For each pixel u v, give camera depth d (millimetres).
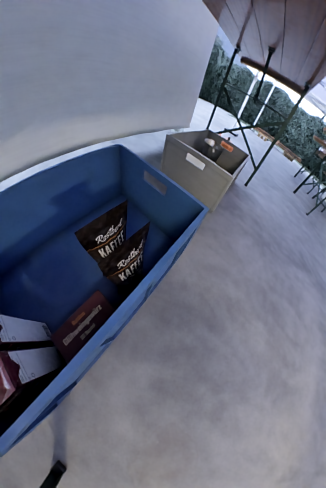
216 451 203
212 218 672
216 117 3174
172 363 313
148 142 986
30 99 280
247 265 566
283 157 3389
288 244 766
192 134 759
